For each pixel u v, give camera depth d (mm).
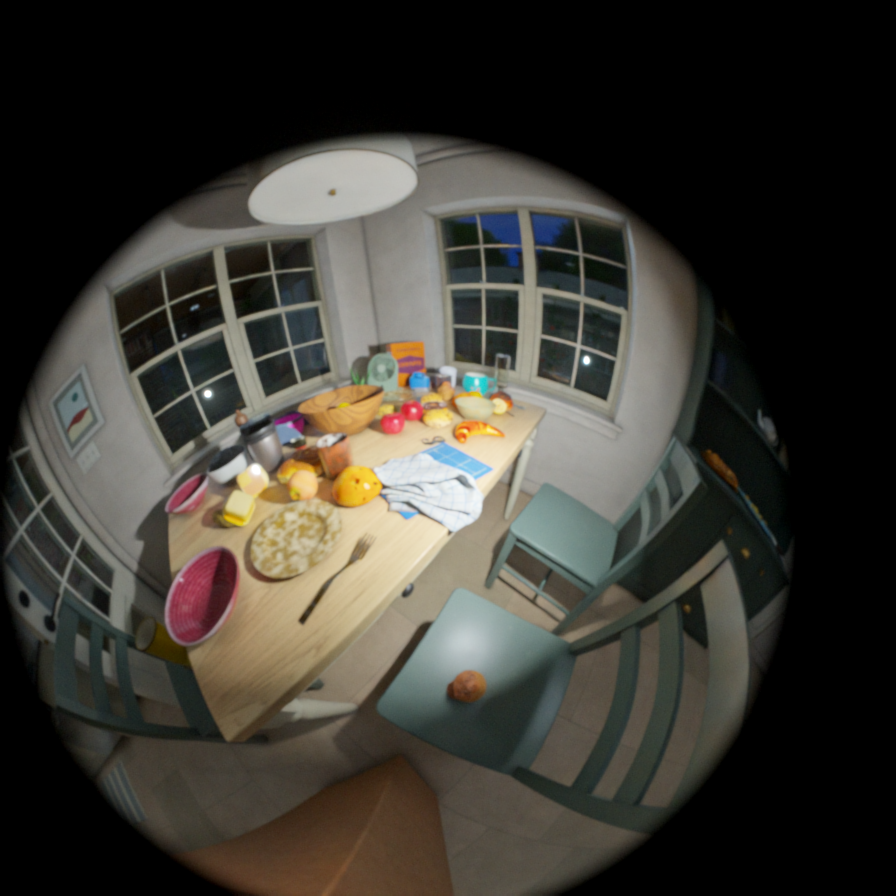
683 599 160
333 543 389
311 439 745
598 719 529
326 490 520
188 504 496
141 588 799
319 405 753
